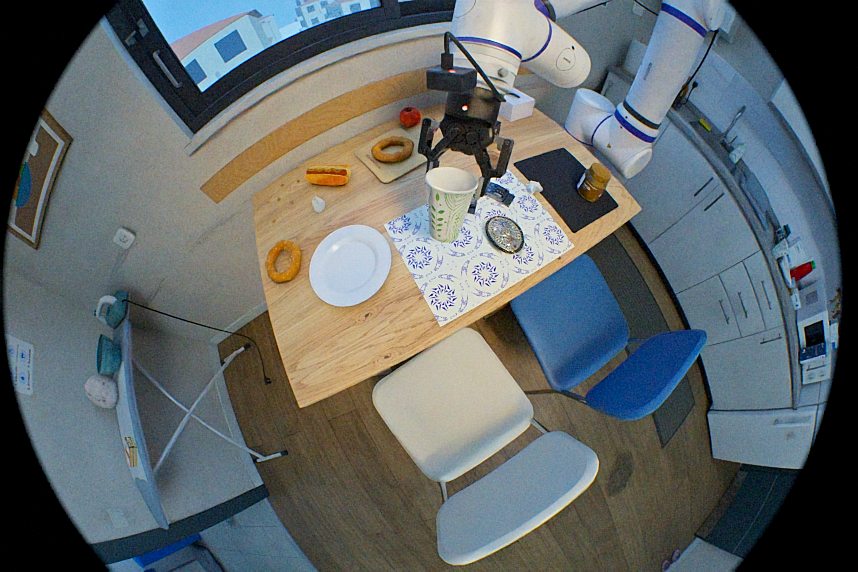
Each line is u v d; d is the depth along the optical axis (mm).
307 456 1035
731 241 466
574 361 665
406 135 641
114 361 333
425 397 686
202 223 620
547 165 570
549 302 736
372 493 950
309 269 515
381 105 639
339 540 836
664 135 616
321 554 787
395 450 1026
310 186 630
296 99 486
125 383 345
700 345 296
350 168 633
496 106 240
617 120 433
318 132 621
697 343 307
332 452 1039
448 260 507
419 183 584
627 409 337
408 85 605
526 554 708
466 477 947
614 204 514
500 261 495
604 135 514
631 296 1121
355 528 870
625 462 816
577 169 560
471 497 426
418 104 702
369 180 607
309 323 496
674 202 769
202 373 1047
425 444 637
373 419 1087
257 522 856
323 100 536
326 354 471
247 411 1135
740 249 417
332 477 990
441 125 291
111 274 392
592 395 482
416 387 698
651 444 809
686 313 917
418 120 646
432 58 540
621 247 1224
